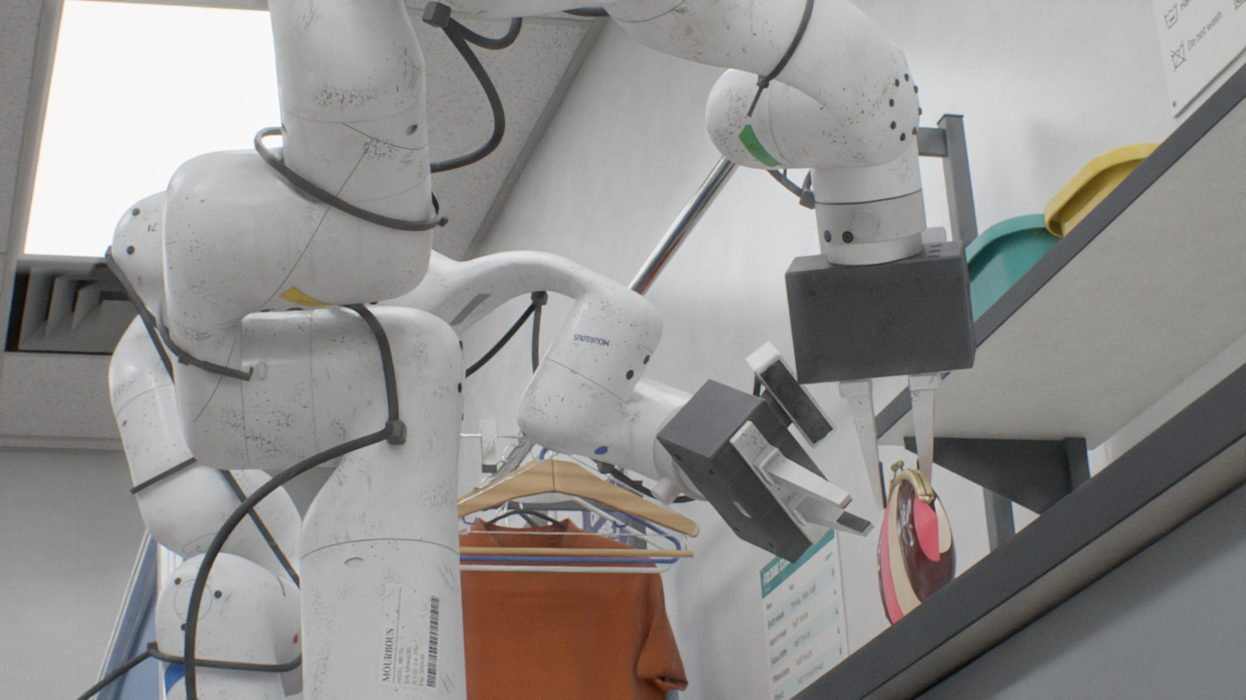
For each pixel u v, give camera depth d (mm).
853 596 3521
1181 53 2658
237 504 2060
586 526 4835
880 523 3436
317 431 1525
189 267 1470
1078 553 1288
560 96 5121
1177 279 2345
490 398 5647
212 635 1975
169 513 2037
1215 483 1193
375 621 1467
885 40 1644
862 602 3488
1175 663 1236
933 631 1449
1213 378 2581
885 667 1516
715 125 1703
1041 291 2349
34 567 6756
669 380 4377
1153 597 1261
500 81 5048
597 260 4843
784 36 1584
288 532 2131
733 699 3993
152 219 2064
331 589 1481
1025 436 2741
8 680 6626
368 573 1477
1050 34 2978
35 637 6688
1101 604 1315
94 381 6420
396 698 1452
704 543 4161
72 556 6796
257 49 4837
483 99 5116
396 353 1525
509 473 4126
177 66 4875
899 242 1756
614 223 4740
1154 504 1217
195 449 1539
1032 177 3015
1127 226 2219
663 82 4472
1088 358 2526
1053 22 2970
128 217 2073
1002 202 3095
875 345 1769
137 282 2064
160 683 3198
